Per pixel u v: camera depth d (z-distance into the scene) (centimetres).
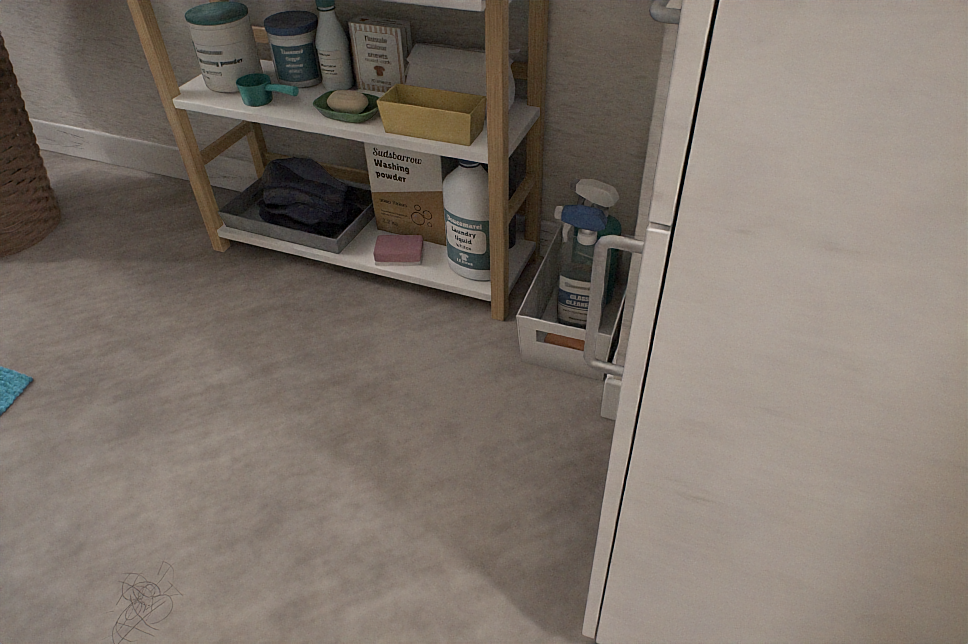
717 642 73.1
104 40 160.9
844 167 37.2
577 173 137.4
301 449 114.4
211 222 150.5
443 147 116.1
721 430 53.1
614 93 124.3
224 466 112.1
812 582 60.8
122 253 156.2
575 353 121.9
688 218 42.6
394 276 140.4
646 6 113.0
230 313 140.2
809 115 36.2
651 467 58.9
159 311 141.1
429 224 143.8
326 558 99.8
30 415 120.9
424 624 92.5
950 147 34.7
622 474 61.1
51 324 138.7
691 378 50.9
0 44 138.5
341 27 127.6
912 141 35.2
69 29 162.7
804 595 62.4
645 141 127.9
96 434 117.5
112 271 151.3
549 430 116.5
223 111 129.0
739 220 41.5
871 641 63.1
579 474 109.8
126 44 159.2
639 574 70.3
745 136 38.1
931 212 37.1
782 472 53.6
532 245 145.6
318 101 125.6
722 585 66.1
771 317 45.0
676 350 49.7
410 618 93.1
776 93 36.1
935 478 48.5
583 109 128.4
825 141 36.7
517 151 139.2
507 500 106.5
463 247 132.3
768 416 50.5
